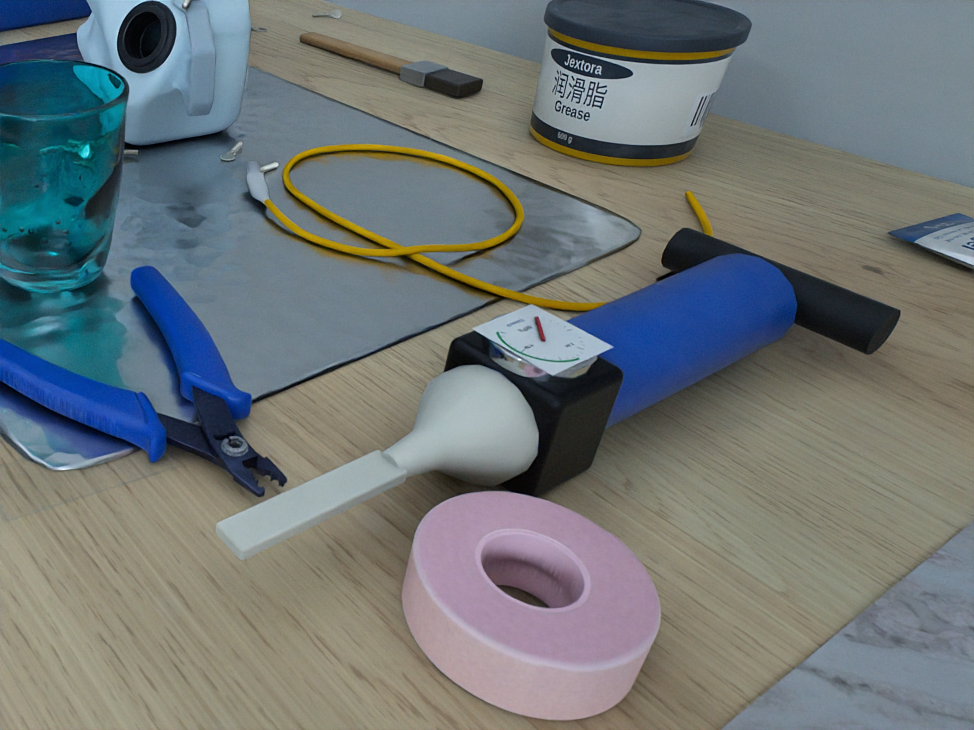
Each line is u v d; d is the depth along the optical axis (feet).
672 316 1.169
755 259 1.287
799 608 0.950
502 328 1.089
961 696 0.856
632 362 1.110
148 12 1.922
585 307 1.434
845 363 1.309
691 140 1.901
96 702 0.878
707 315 1.188
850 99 2.007
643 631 0.834
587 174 1.885
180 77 1.935
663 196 1.788
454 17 2.847
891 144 1.965
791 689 0.867
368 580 0.996
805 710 0.848
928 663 0.887
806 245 1.606
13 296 1.521
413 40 2.737
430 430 1.041
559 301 1.444
